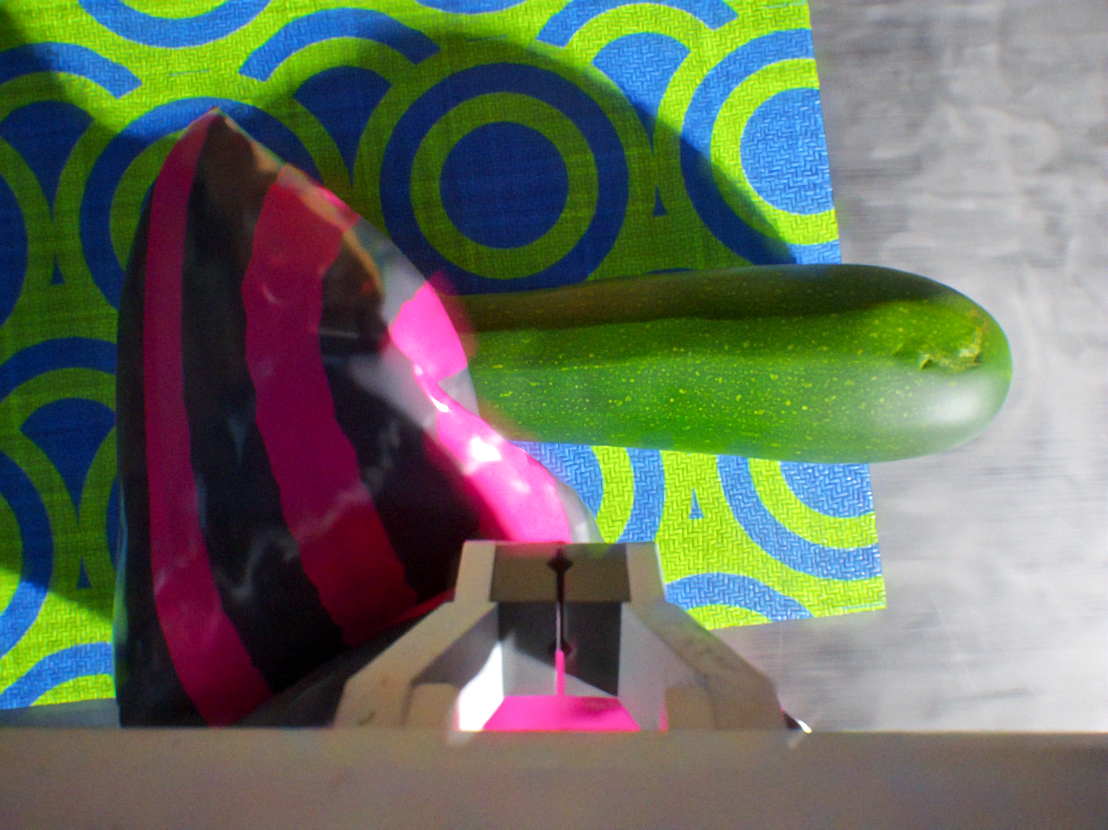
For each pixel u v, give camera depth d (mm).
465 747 85
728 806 78
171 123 250
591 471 245
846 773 81
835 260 247
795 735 87
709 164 249
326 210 181
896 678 244
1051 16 253
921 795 79
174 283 187
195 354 181
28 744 85
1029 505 246
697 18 251
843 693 244
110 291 248
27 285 248
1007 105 252
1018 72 252
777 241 248
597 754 84
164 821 77
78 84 251
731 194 248
